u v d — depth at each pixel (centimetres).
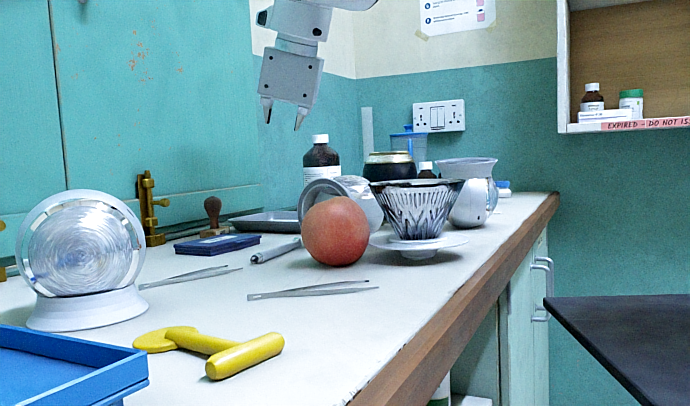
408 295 48.7
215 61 102.6
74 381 23.6
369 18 165.8
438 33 157.4
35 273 42.7
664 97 135.3
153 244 84.7
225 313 45.9
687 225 137.0
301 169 139.3
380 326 40.4
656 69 135.3
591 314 57.1
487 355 90.0
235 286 55.5
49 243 42.1
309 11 79.0
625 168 141.4
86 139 76.9
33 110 69.7
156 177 89.0
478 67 153.9
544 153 149.2
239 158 109.4
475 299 49.2
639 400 39.5
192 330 39.7
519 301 98.8
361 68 168.7
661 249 140.0
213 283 57.4
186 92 95.4
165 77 90.8
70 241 42.3
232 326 42.2
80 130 76.0
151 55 88.0
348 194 71.3
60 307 43.5
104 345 28.2
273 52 83.5
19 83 68.0
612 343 48.6
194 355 36.3
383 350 35.4
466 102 156.5
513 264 70.4
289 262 66.8
